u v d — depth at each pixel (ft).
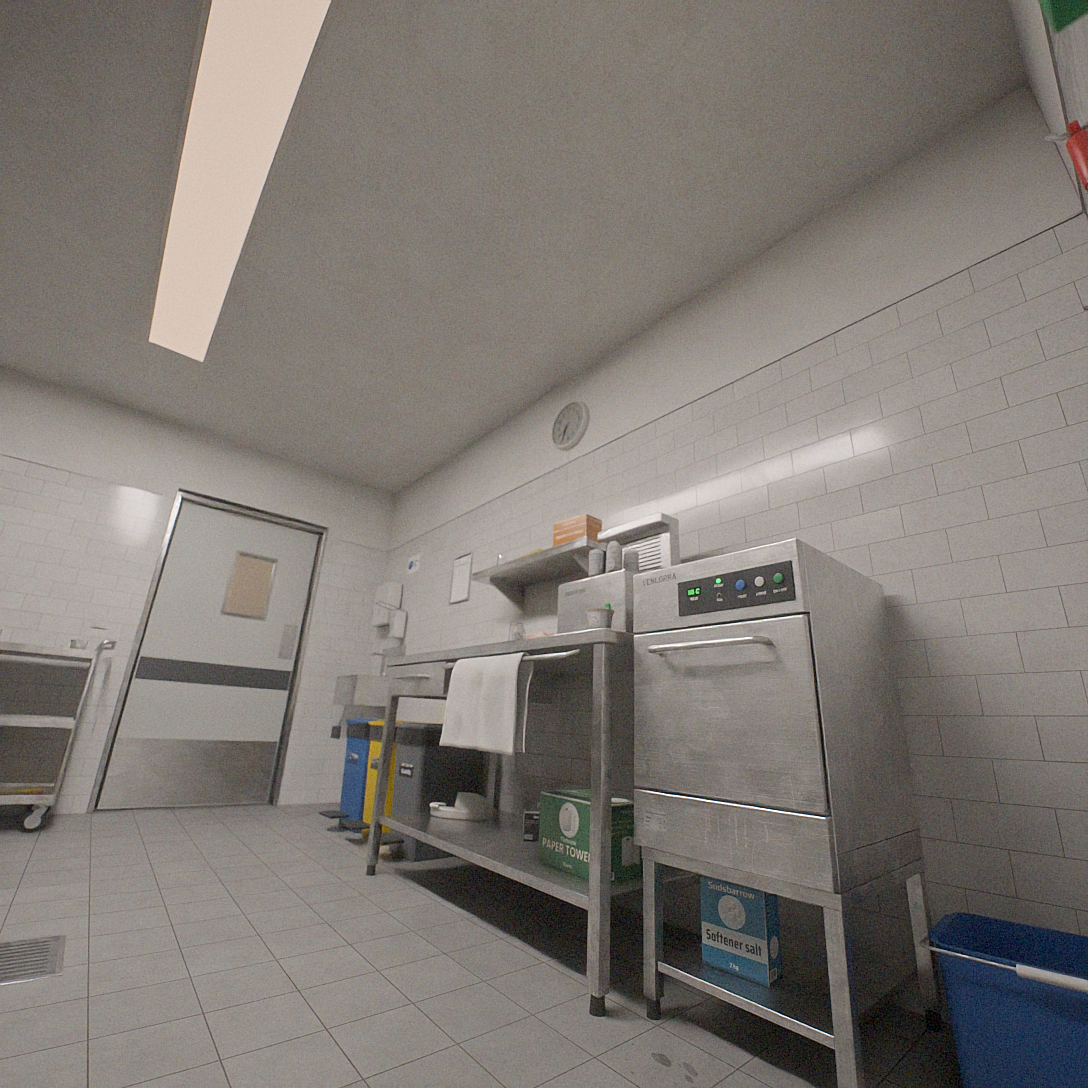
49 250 7.452
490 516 10.938
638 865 4.831
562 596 6.234
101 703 10.110
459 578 11.246
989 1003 2.908
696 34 4.816
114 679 10.322
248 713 11.899
